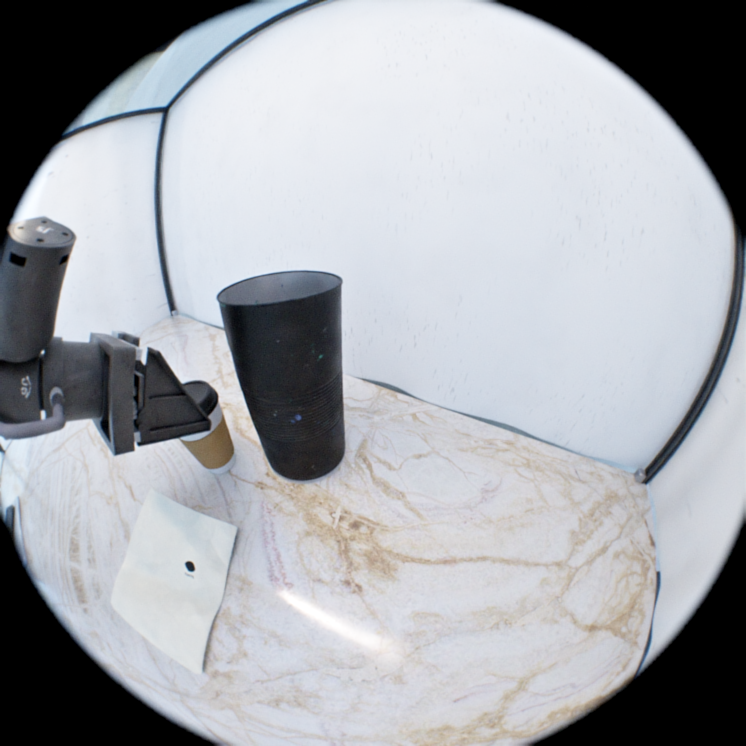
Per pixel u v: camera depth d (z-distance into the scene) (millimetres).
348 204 270
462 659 101
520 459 287
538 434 316
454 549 197
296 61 134
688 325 116
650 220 101
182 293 631
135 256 468
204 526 170
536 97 91
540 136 126
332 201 277
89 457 198
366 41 91
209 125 253
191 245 475
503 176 177
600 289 186
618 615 72
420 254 277
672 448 162
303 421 200
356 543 203
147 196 396
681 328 127
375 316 352
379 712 58
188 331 563
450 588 164
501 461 286
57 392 52
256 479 250
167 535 151
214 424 211
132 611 68
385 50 103
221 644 92
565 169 138
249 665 83
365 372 412
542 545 185
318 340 170
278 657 98
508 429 496
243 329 147
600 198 133
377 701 69
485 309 270
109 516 148
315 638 121
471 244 236
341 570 179
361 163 231
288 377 171
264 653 98
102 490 170
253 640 107
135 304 530
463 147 175
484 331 285
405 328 344
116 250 388
